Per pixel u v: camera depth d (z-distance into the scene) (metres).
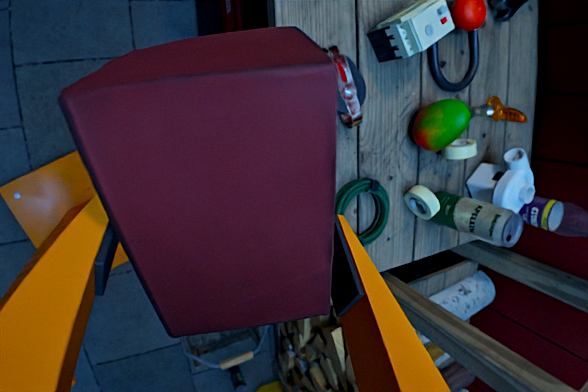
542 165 0.653
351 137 0.449
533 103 0.623
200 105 0.054
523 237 0.718
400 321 0.085
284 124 0.058
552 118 0.616
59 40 0.936
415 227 0.547
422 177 0.525
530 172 0.514
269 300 0.087
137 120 0.053
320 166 0.064
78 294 0.056
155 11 1.039
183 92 0.052
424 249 0.567
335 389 0.939
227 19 1.071
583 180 0.576
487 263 0.731
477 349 0.429
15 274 1.021
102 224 0.070
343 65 0.388
